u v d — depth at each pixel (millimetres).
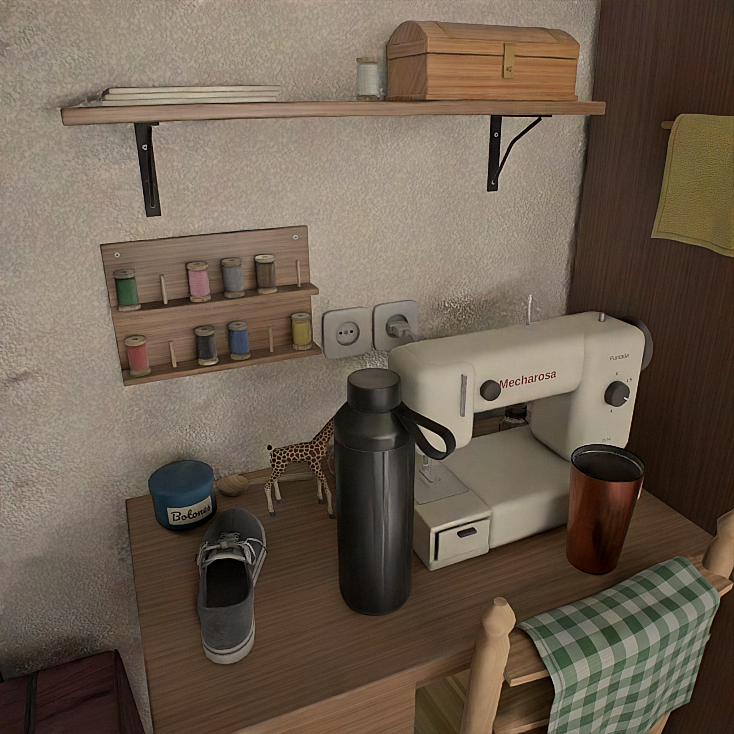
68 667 895
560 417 872
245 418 993
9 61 702
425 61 762
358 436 626
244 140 841
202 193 844
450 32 763
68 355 849
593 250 1071
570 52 831
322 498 927
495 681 606
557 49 822
